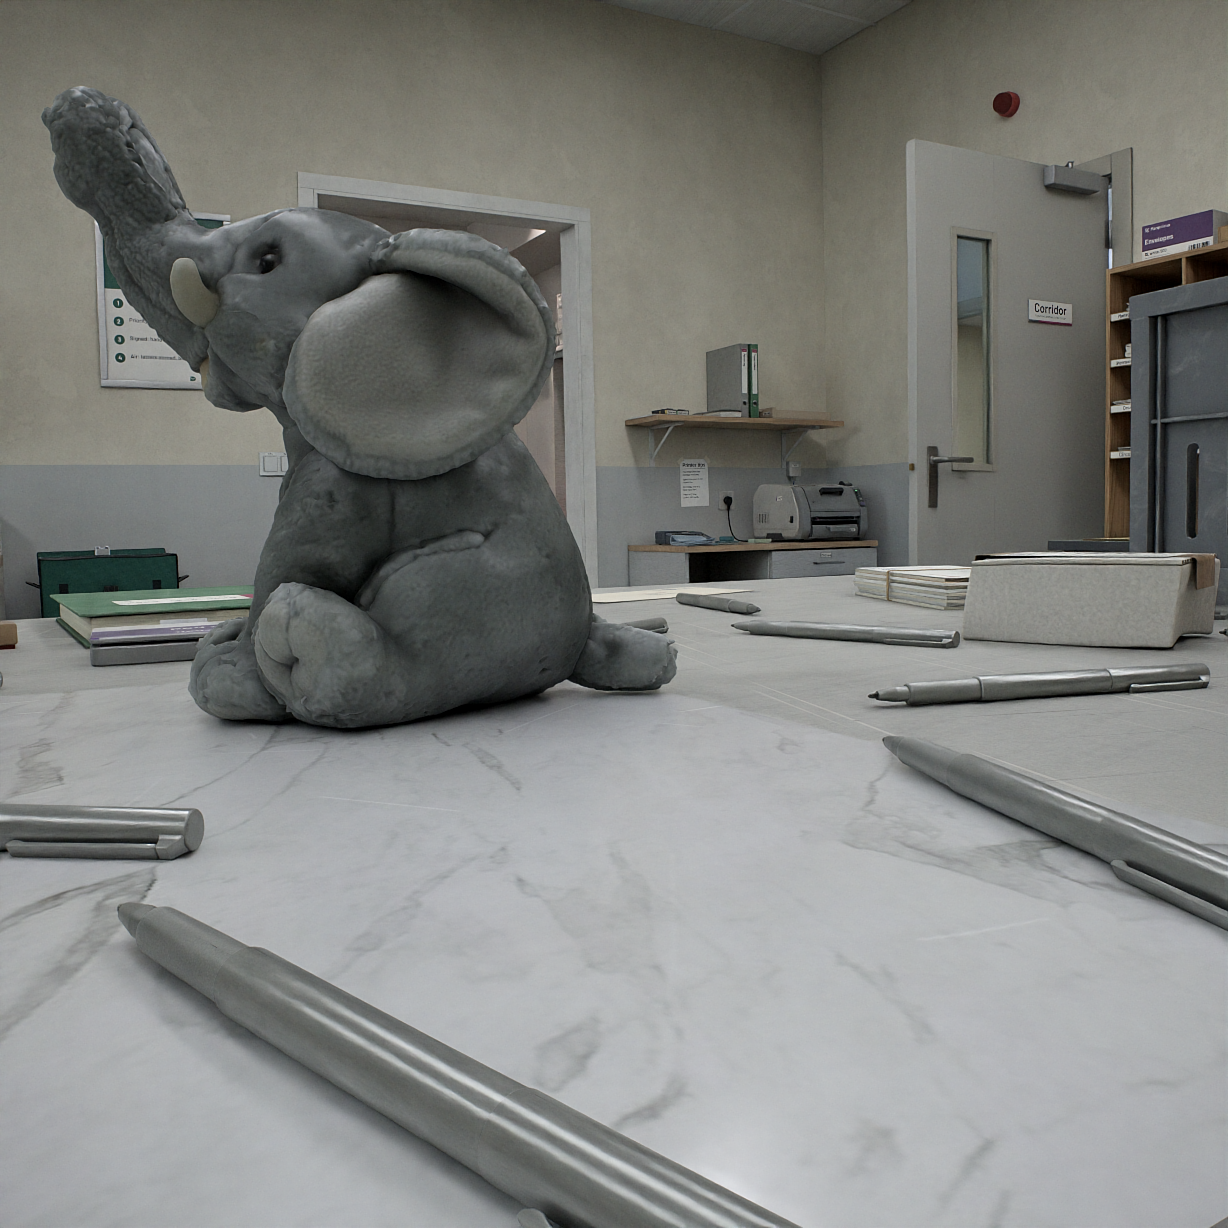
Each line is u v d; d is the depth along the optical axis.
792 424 4.735
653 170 4.634
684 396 4.780
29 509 3.572
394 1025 0.147
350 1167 0.133
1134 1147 0.132
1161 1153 0.131
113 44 3.593
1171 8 3.474
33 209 3.514
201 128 3.750
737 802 0.305
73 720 0.457
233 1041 0.166
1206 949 0.193
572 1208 0.114
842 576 1.508
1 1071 0.156
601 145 4.507
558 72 4.391
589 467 4.563
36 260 3.530
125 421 3.699
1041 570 0.674
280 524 0.438
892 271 4.713
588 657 0.501
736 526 4.958
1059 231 3.636
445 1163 0.133
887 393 4.790
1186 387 0.932
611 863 0.253
